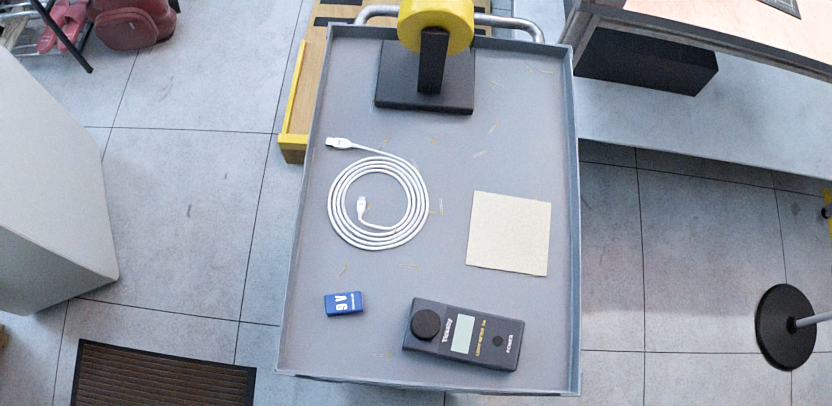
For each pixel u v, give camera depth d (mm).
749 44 827
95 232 1376
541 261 713
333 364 669
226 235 1517
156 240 1507
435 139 769
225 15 1769
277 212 1542
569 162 763
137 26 1552
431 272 709
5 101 1016
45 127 1213
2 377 1353
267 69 1695
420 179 745
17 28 1591
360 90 792
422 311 643
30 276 1150
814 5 863
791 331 1410
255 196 1556
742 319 1468
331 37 810
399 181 745
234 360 1408
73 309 1432
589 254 1524
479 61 814
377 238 717
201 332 1428
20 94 1101
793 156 1393
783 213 1584
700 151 1382
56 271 1191
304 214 730
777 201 1598
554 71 813
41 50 1560
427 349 646
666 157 1632
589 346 1440
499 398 1394
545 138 775
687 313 1473
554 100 796
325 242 718
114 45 1625
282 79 1683
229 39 1734
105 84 1677
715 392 1398
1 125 979
